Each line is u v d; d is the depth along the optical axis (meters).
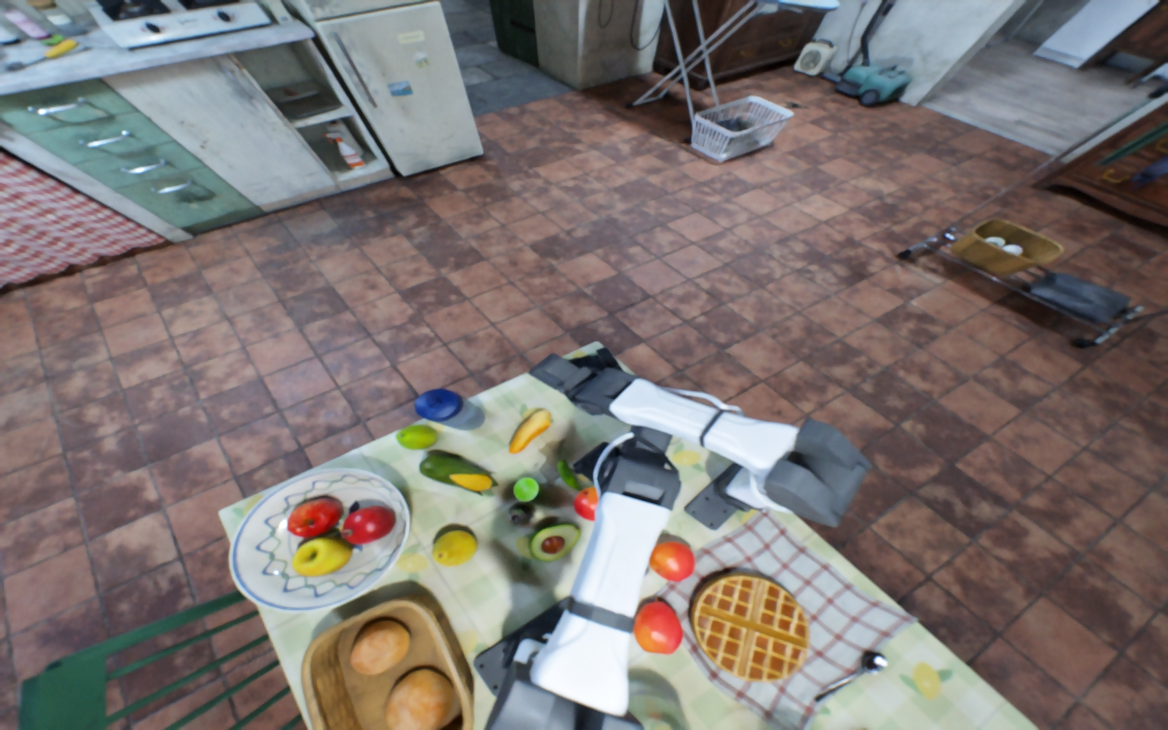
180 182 1.784
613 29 2.608
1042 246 1.767
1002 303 1.853
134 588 1.230
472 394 1.590
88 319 1.778
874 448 1.479
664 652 0.534
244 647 0.702
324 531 0.618
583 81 2.854
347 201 2.224
